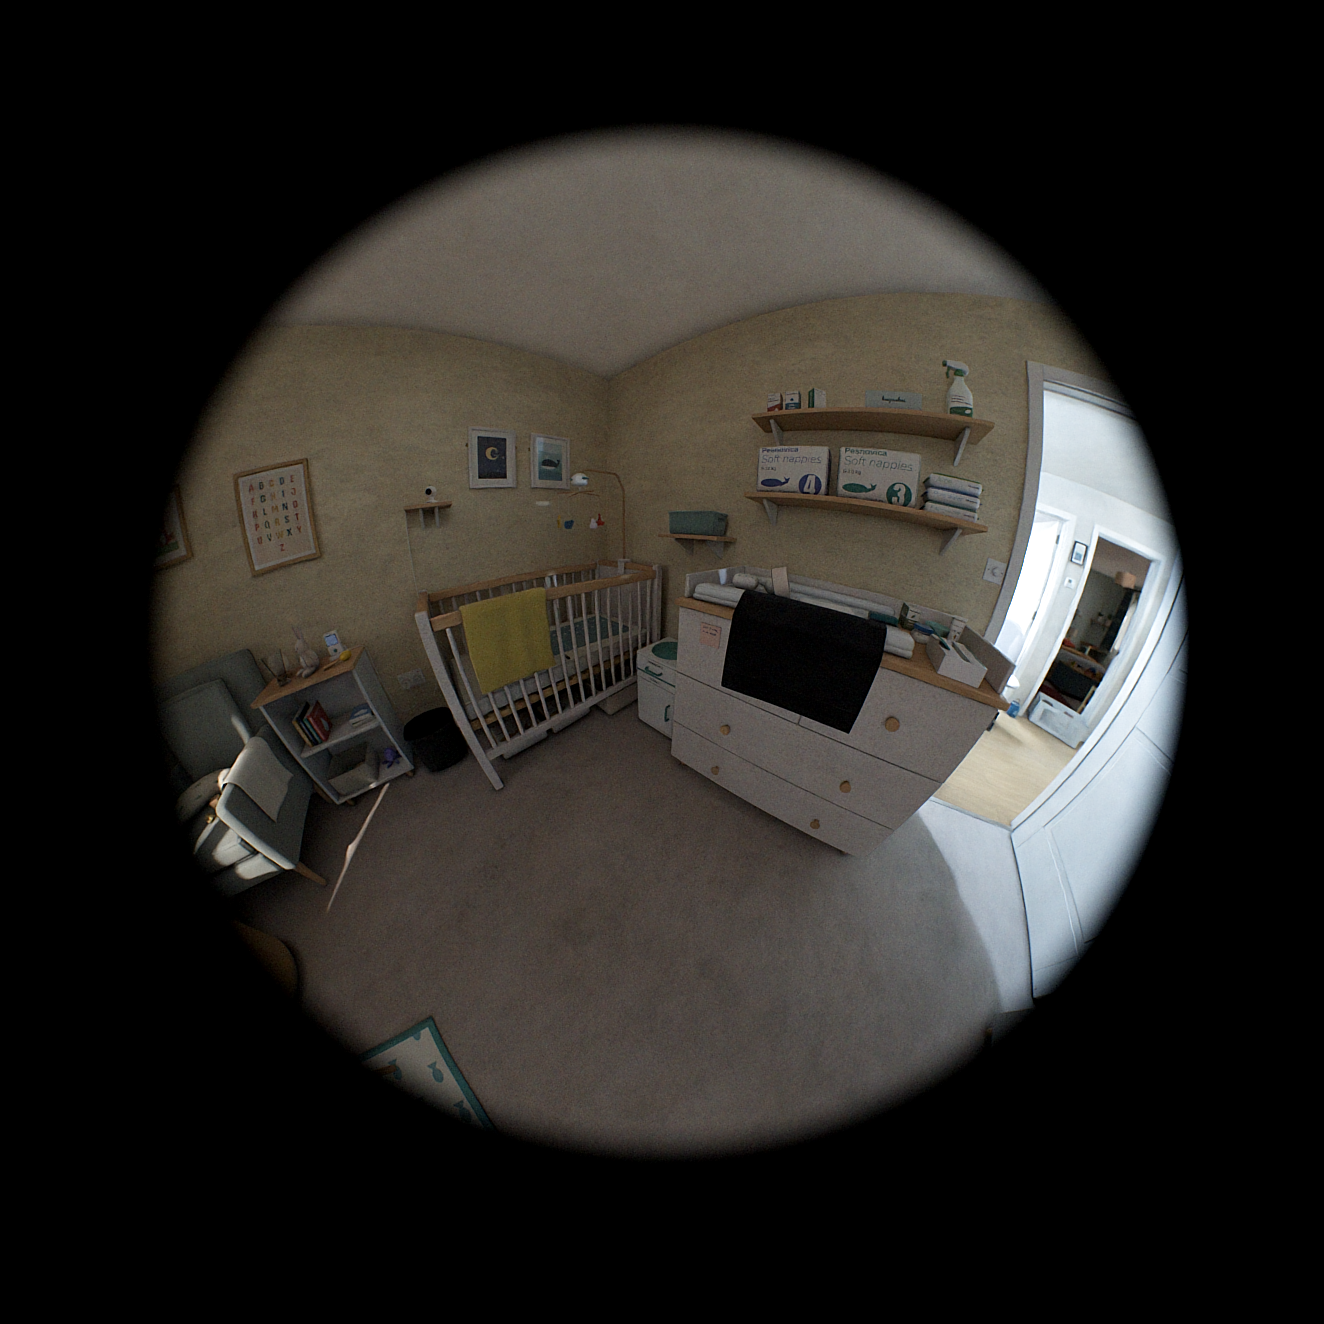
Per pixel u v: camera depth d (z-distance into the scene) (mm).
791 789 785
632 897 655
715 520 1093
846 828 660
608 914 591
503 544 1295
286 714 436
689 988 378
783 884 672
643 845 850
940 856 575
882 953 347
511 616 869
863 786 595
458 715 791
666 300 605
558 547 1588
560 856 768
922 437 525
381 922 311
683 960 460
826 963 382
